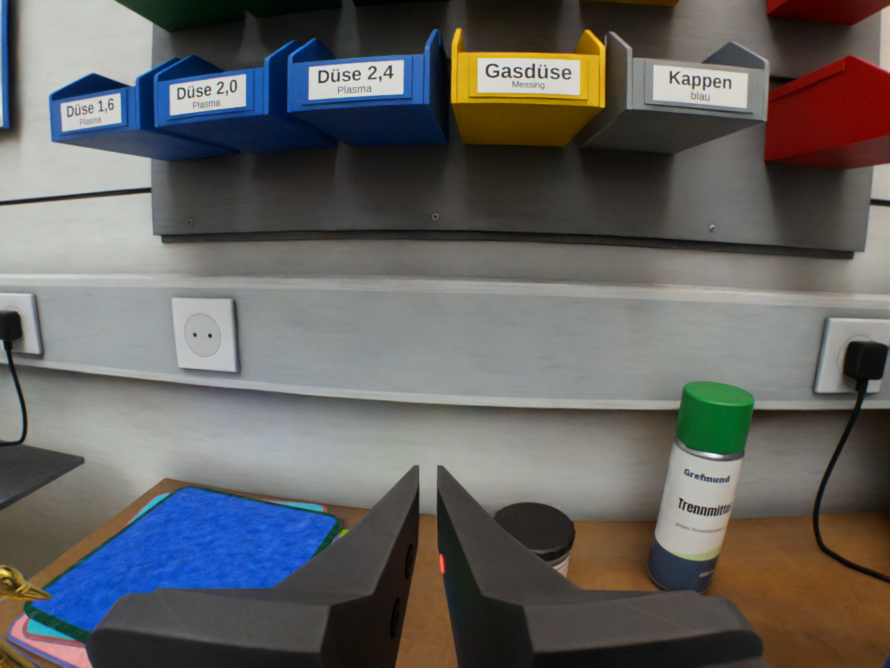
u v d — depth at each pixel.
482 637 0.061
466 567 0.072
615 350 0.421
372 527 0.083
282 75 0.307
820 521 0.444
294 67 0.283
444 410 0.507
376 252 0.483
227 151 0.436
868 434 0.454
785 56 0.378
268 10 0.414
